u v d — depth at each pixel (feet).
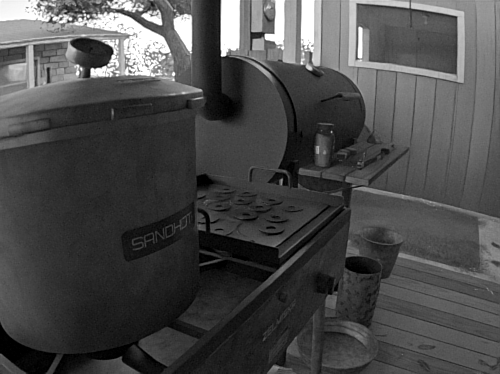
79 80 1.136
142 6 33.409
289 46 7.146
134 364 1.888
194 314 2.723
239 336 1.776
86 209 1.179
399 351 5.576
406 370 5.208
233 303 2.853
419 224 10.304
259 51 7.720
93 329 1.390
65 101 1.002
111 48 1.291
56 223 1.163
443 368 5.212
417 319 6.299
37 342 1.400
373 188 13.272
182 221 1.497
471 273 7.818
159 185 1.323
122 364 2.249
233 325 1.694
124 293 1.385
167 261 1.481
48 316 1.328
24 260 1.213
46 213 1.139
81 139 1.066
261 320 1.953
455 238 9.539
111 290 1.350
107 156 1.138
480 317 6.335
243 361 1.889
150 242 1.374
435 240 9.345
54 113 0.971
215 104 3.485
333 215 2.759
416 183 12.405
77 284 1.286
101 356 1.848
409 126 11.664
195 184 1.607
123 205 1.243
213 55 3.230
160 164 1.294
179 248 1.528
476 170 11.121
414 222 10.424
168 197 1.380
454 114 10.698
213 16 3.034
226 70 3.545
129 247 1.318
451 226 10.323
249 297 1.820
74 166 1.098
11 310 1.355
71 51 1.181
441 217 10.926
